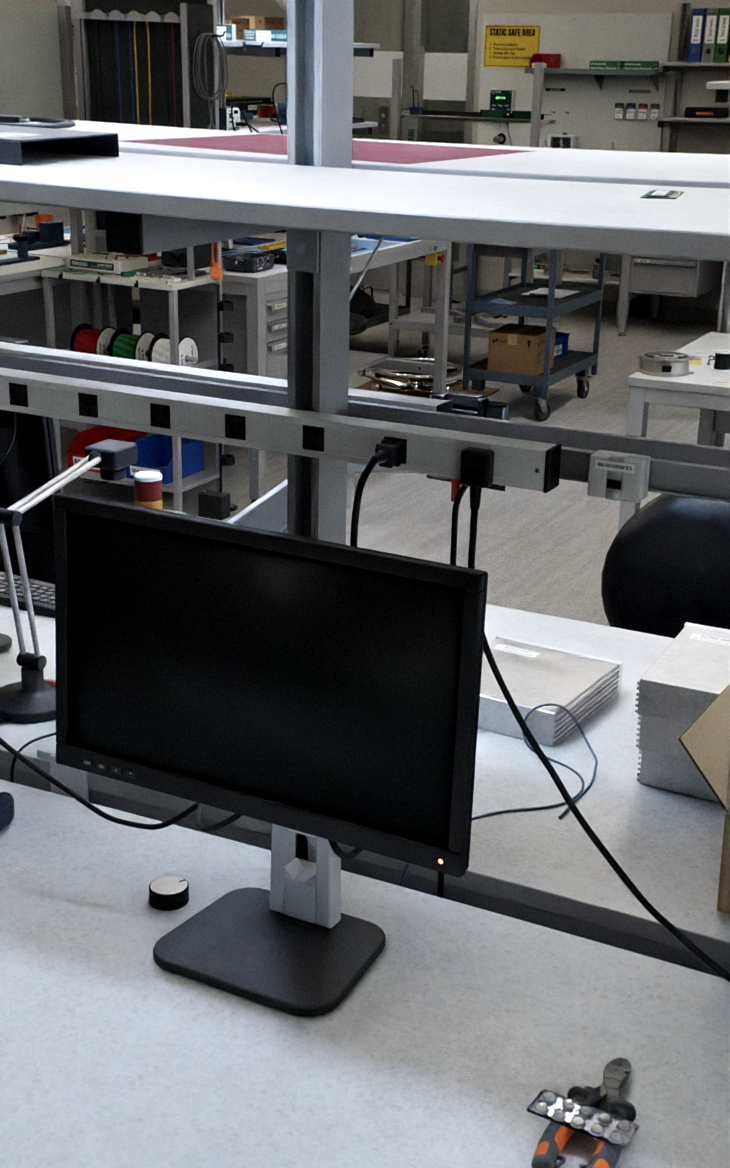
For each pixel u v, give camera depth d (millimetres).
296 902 1762
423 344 9680
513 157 1842
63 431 7460
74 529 1651
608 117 10626
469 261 7731
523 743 2255
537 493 6611
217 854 1933
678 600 3022
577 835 1998
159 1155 1425
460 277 11427
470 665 1452
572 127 10752
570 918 1867
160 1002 1641
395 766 1522
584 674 2369
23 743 2225
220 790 1629
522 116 8608
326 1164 1417
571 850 1961
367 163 1716
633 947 1839
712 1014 1644
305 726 1563
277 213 1301
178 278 5915
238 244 6995
